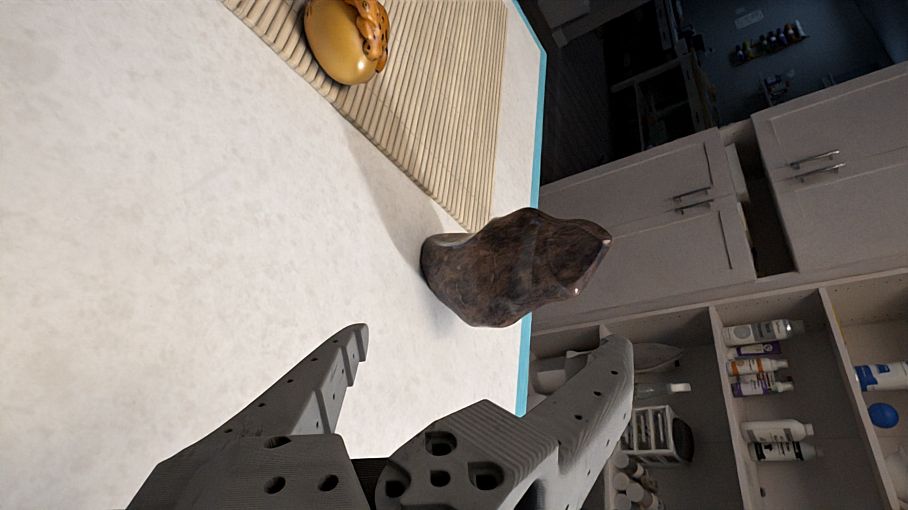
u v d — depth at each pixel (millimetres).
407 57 358
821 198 1655
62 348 154
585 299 1965
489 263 288
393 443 261
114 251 172
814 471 1573
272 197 234
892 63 4529
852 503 1481
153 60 201
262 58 249
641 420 1734
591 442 100
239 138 226
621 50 6883
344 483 74
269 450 82
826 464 1565
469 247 295
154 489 85
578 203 2290
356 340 148
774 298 1655
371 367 261
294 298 231
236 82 232
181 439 176
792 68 5140
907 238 1439
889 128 1653
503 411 91
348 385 143
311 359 132
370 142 305
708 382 1899
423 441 81
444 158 367
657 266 1870
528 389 2138
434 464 76
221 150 217
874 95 1748
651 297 1805
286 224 237
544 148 3256
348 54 264
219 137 218
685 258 1821
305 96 268
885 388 1396
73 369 155
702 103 4678
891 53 4492
